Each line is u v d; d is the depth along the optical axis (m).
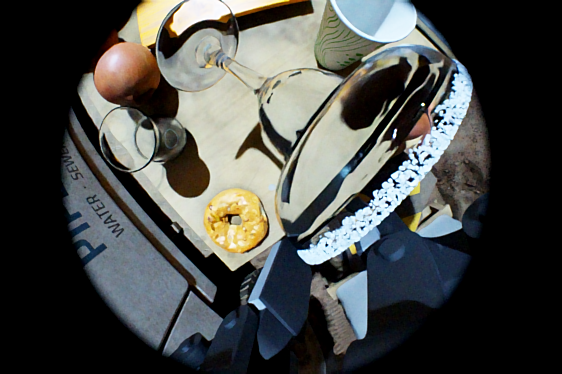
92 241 0.346
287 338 0.052
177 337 0.371
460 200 1.063
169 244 0.563
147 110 0.234
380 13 0.165
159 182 0.252
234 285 0.874
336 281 1.189
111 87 0.165
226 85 0.234
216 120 0.241
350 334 1.323
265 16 0.220
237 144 0.247
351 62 0.198
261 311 0.054
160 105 0.234
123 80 0.165
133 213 0.515
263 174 0.256
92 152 0.499
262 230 0.243
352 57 0.178
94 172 0.470
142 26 0.196
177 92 0.232
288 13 0.220
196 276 0.570
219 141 0.246
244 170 0.254
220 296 0.856
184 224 0.683
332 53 0.186
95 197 0.419
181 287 0.482
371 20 0.180
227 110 0.239
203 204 0.260
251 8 0.200
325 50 0.192
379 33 0.177
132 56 0.165
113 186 0.506
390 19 0.157
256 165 0.253
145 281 0.403
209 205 0.238
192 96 0.234
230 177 0.255
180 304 0.444
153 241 0.516
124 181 1.042
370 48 0.150
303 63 0.233
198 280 0.566
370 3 0.164
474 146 0.831
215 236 0.242
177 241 1.121
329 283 1.121
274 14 0.220
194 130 0.242
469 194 0.999
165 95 0.232
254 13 0.219
